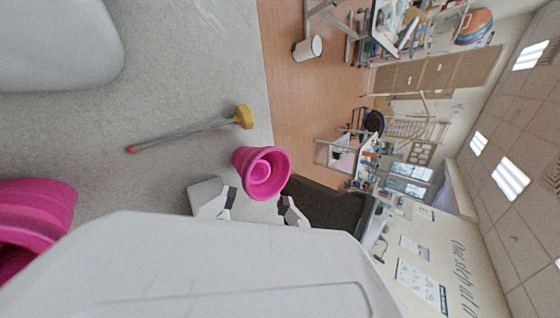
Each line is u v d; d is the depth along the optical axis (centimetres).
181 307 5.3
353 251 10.9
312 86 176.5
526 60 320.3
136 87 13.4
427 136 571.5
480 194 326.1
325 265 9.0
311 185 155.6
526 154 241.4
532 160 226.9
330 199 132.4
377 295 8.4
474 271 230.2
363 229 101.2
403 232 301.1
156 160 15.8
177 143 16.9
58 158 11.3
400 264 247.6
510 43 381.3
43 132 10.5
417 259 252.7
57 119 10.8
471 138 463.9
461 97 473.9
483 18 282.1
